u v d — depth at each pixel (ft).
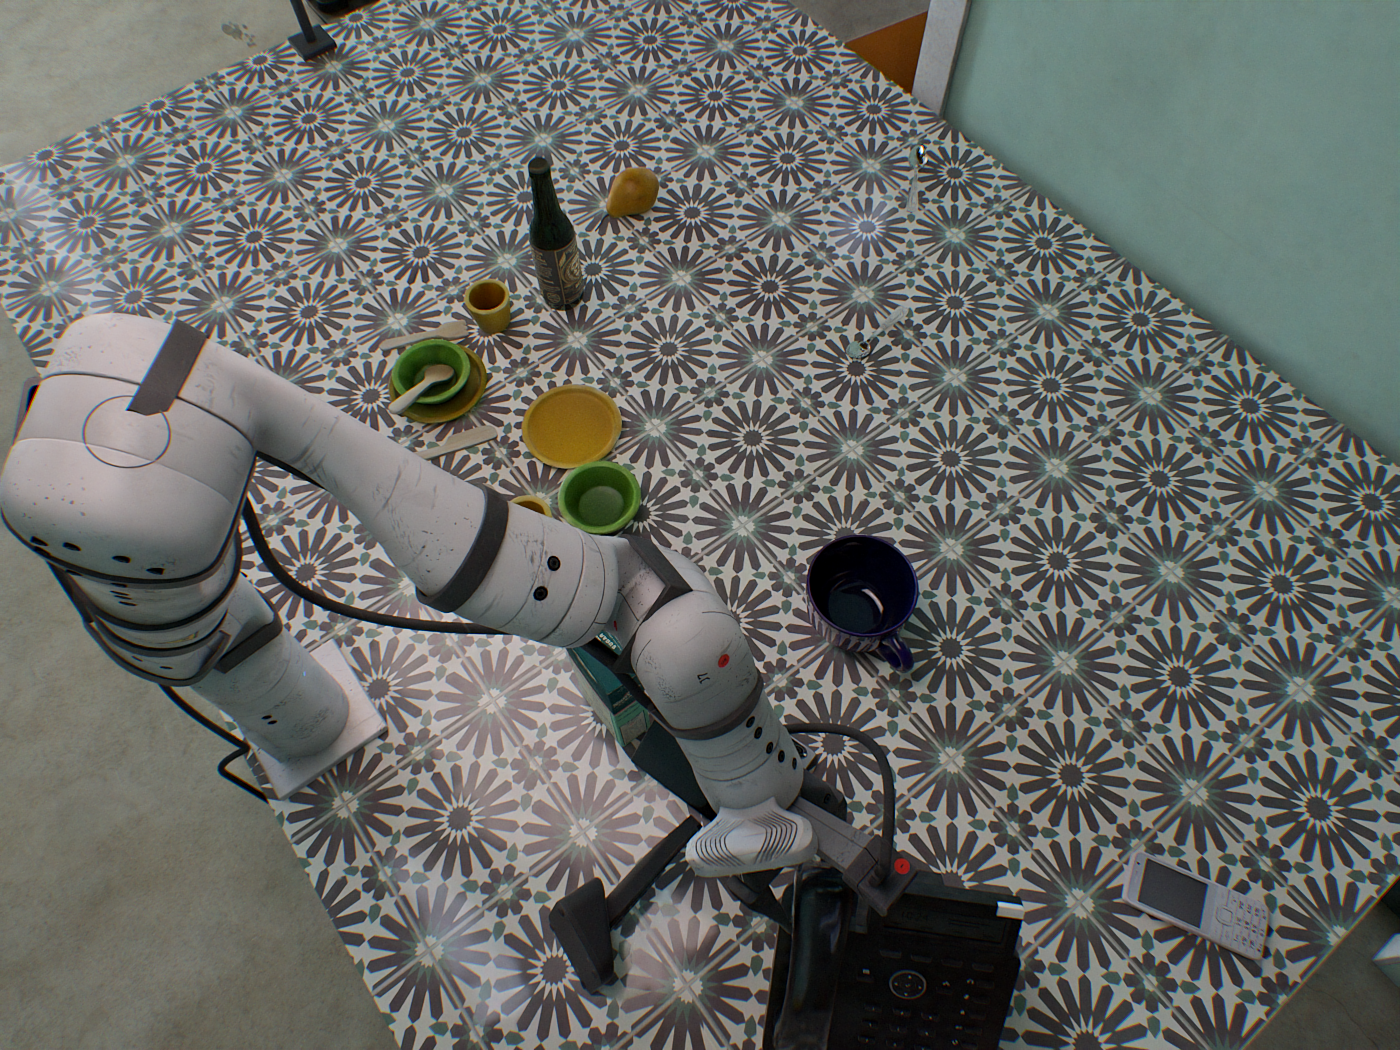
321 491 3.999
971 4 4.741
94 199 4.821
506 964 3.139
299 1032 5.547
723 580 3.786
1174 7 3.921
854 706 3.538
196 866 5.989
